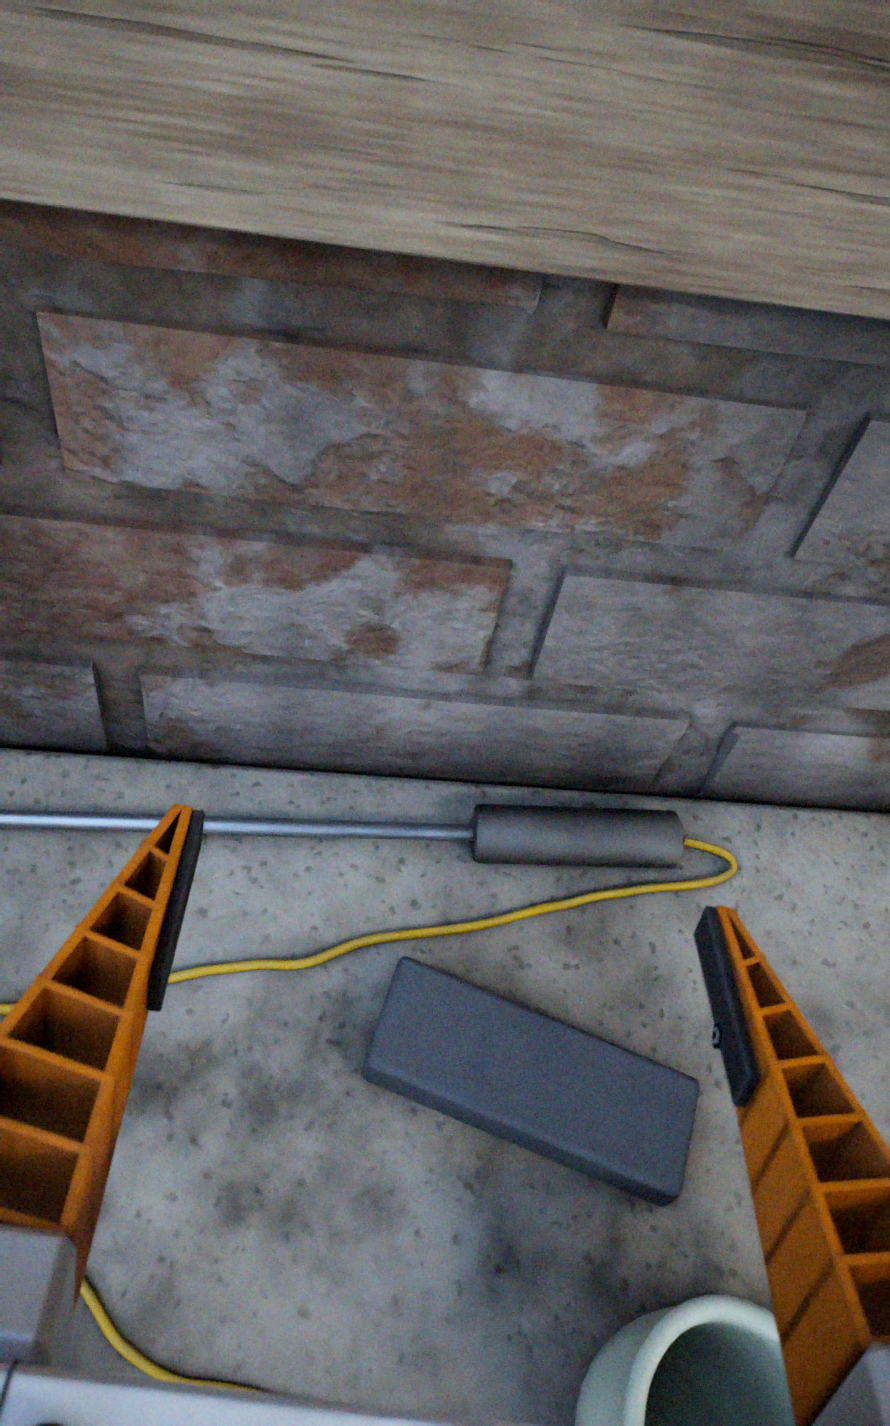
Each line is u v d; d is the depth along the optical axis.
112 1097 0.129
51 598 0.478
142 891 0.166
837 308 0.339
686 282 0.331
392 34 0.275
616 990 0.546
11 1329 0.103
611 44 0.277
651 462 0.422
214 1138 0.484
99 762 0.564
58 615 0.487
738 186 0.307
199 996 0.514
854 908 0.589
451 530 0.455
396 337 0.381
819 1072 0.162
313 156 0.299
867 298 0.336
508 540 0.460
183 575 0.468
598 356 0.387
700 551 0.467
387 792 0.581
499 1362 0.458
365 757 0.581
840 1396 0.125
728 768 0.594
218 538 0.452
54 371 0.386
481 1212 0.486
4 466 0.425
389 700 0.541
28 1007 0.135
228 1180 0.477
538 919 0.558
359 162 0.301
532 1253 0.481
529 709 0.549
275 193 0.307
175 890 0.160
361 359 0.384
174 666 0.526
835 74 0.283
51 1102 0.133
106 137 0.294
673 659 0.516
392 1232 0.476
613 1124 0.488
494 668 0.529
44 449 0.419
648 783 0.607
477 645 0.507
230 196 0.308
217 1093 0.494
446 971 0.537
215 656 0.521
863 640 0.507
